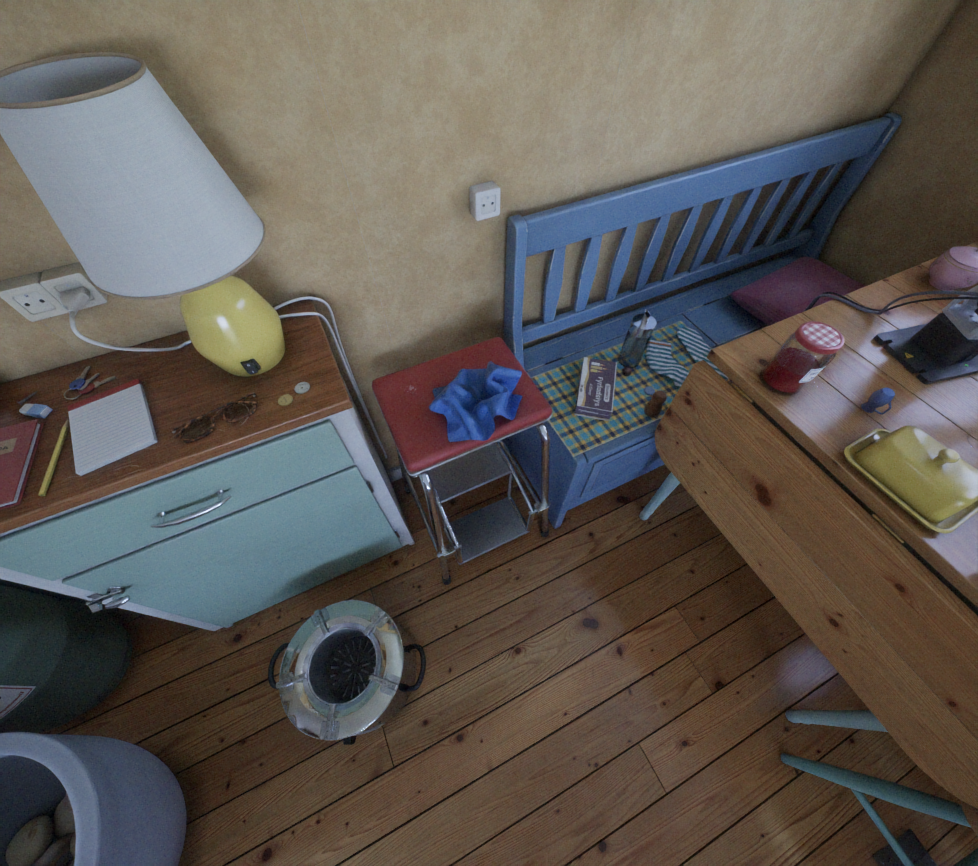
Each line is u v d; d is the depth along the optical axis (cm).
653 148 89.3
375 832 96.3
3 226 54.6
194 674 114.7
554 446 108.4
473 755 104.0
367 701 89.1
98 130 38.2
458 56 61.9
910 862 79.9
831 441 67.4
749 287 123.4
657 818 97.0
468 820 97.2
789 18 80.1
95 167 39.5
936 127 106.1
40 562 64.2
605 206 89.8
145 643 119.2
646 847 94.3
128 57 43.0
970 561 56.4
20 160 39.7
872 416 70.0
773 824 96.2
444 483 117.6
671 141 90.0
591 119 78.3
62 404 66.0
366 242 77.6
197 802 99.7
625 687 113.3
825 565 71.1
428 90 63.5
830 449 66.5
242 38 51.0
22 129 37.0
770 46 82.9
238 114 56.2
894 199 118.6
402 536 120.7
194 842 95.8
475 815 97.7
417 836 95.8
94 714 109.8
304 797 99.9
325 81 57.5
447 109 66.6
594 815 97.4
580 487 119.8
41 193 41.8
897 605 62.2
